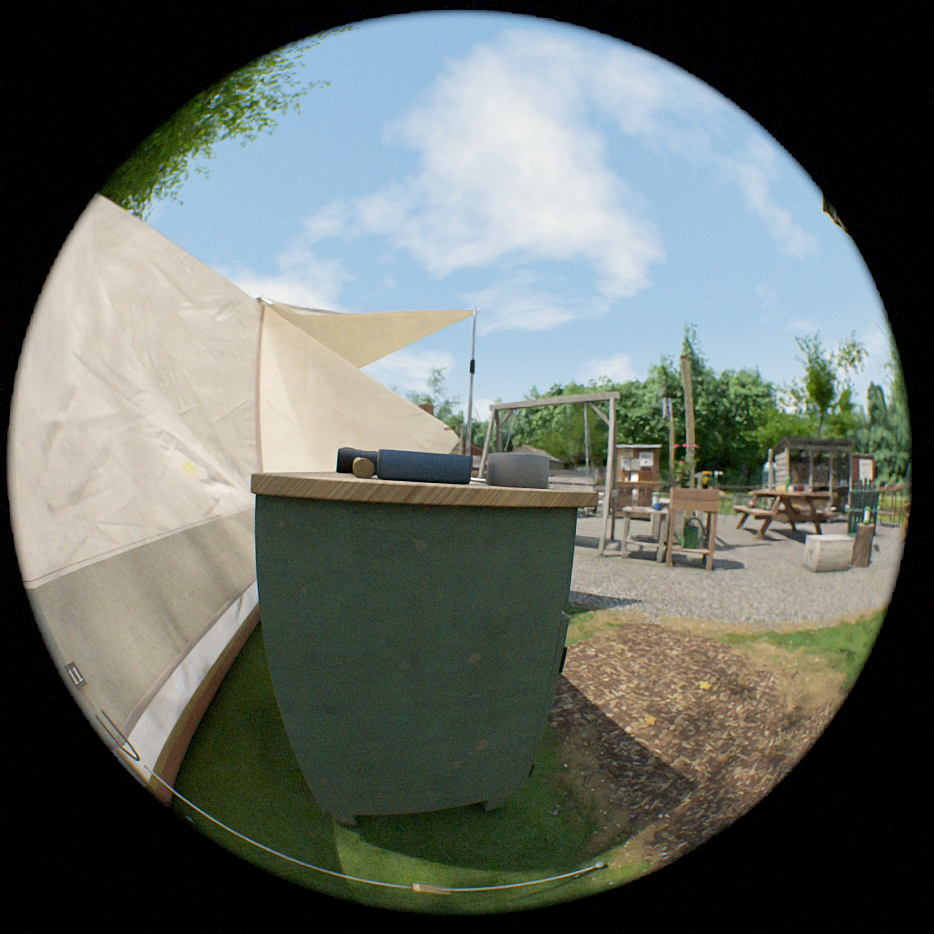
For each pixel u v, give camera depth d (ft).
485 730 1.058
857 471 7.717
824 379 20.716
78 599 0.395
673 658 2.837
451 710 1.014
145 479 1.634
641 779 1.109
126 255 2.196
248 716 1.613
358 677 0.911
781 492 8.256
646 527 14.556
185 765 0.611
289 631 0.848
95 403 1.276
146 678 0.555
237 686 1.956
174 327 3.429
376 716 0.918
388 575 0.967
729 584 4.994
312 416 5.328
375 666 0.934
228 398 4.061
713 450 91.273
